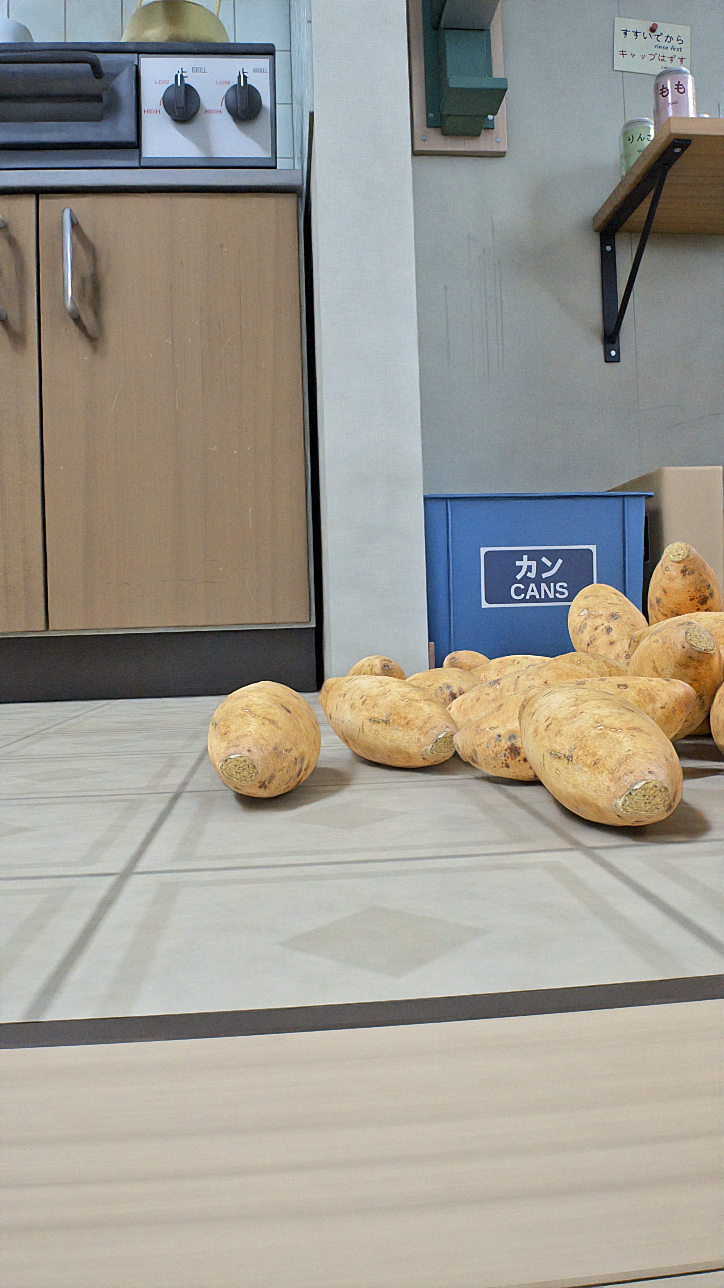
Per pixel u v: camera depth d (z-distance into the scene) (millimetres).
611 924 231
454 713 537
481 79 1473
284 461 1077
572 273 1668
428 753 470
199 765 537
